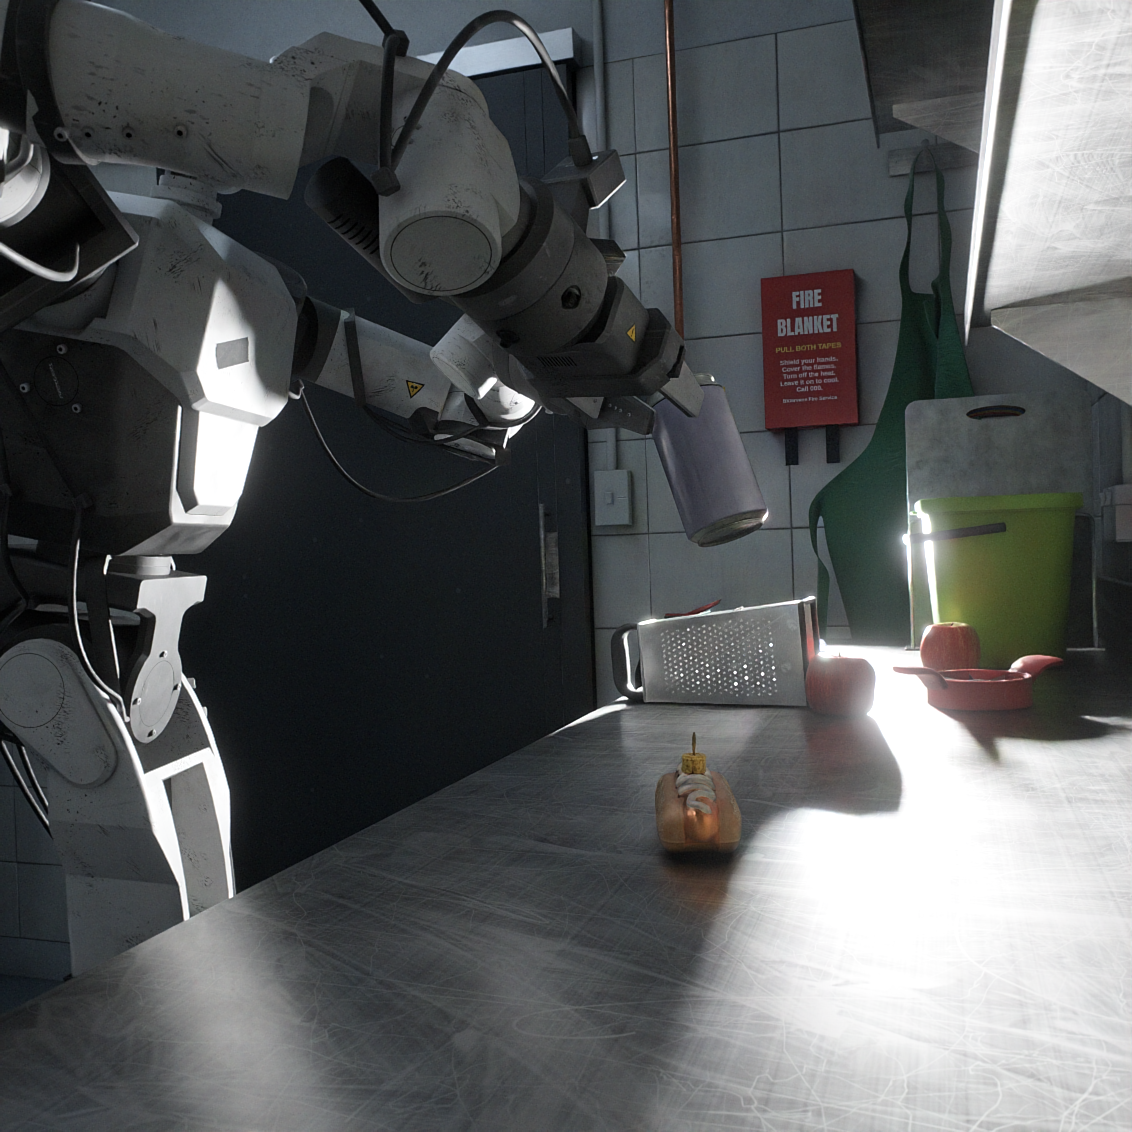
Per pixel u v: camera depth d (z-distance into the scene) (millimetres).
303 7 2579
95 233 823
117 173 2757
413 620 2472
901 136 2167
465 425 1278
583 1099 362
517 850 662
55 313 885
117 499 936
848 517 2167
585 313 684
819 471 2233
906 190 2167
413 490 2464
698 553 2316
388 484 2483
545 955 490
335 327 1245
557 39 2323
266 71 562
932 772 838
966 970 457
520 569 2388
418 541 2463
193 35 2676
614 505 2342
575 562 2348
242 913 562
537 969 474
